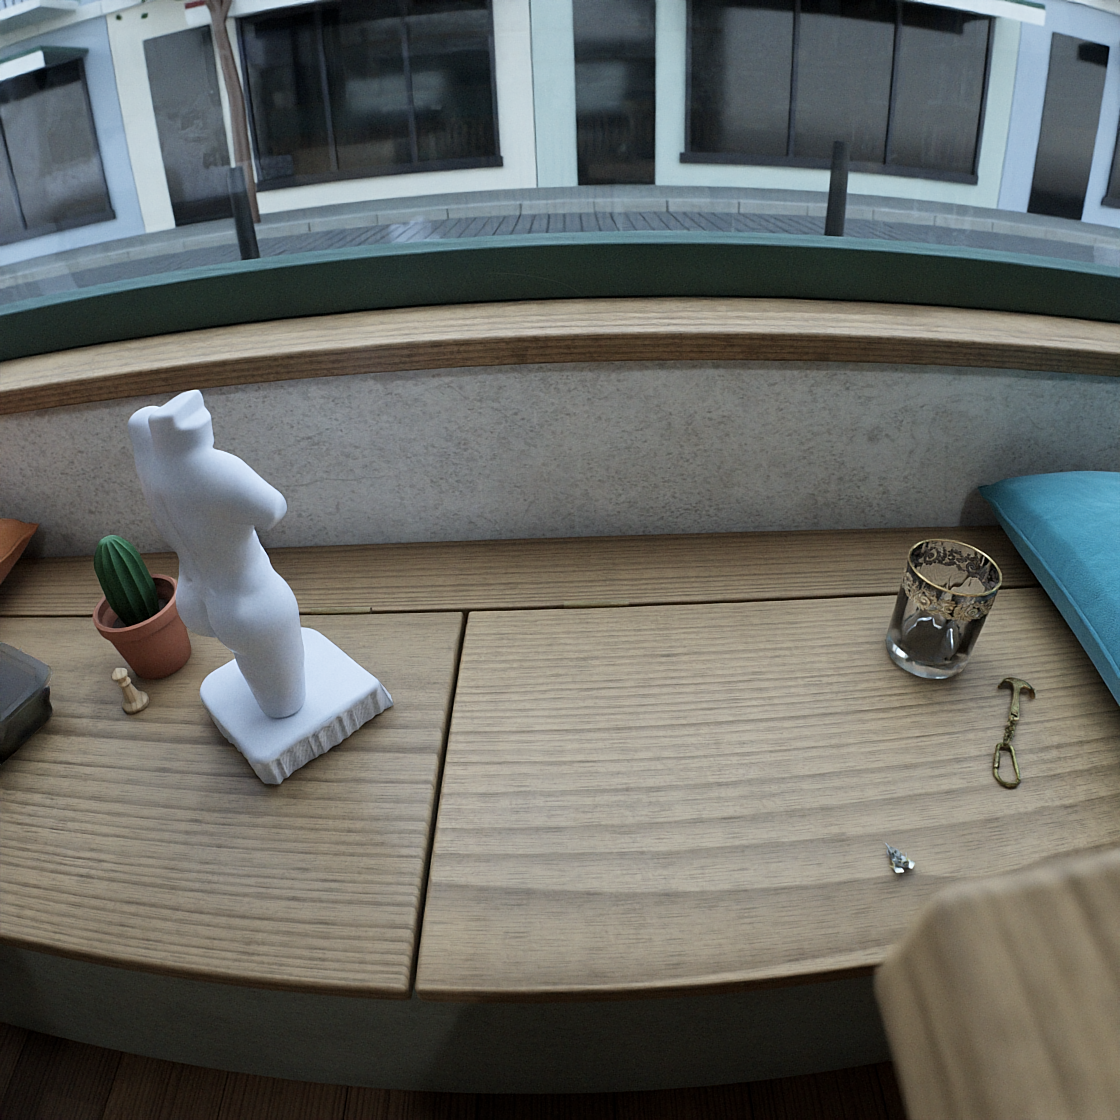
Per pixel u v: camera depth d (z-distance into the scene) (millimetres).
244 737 477
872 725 517
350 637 620
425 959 374
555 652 600
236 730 483
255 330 679
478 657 597
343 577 698
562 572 697
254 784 481
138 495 705
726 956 373
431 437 681
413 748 513
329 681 527
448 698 559
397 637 620
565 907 404
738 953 374
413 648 607
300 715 497
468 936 388
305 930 386
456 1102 615
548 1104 615
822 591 660
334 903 403
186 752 503
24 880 393
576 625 629
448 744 518
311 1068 549
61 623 638
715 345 613
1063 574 560
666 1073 547
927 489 727
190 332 701
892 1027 84
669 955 375
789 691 553
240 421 661
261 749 468
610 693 559
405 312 692
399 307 716
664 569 697
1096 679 538
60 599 673
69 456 672
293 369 613
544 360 619
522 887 416
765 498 731
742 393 661
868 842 431
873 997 452
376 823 456
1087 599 522
